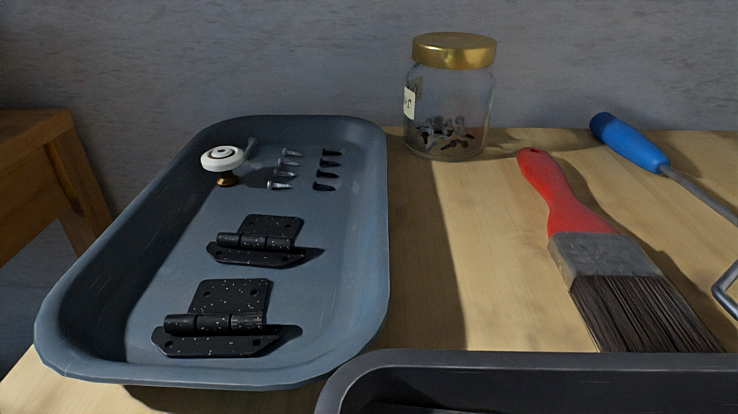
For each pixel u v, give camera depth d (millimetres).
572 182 320
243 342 187
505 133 403
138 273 231
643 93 421
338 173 329
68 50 422
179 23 403
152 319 203
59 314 182
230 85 436
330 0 386
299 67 423
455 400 131
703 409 128
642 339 176
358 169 334
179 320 188
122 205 531
